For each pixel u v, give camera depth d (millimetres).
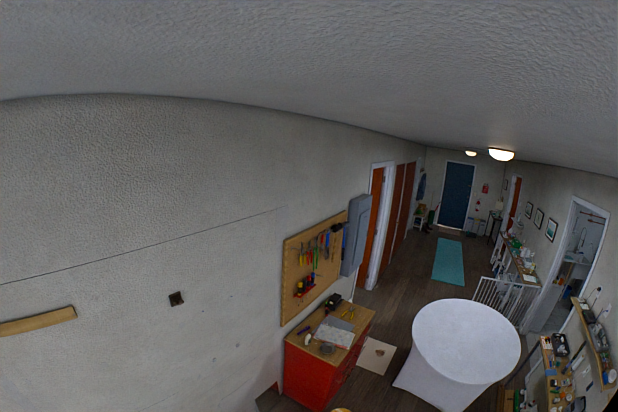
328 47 279
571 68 103
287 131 1171
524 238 2955
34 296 320
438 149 6393
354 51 283
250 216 1062
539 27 87
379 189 3210
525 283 1971
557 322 1644
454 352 1330
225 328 1021
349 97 637
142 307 658
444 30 170
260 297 1215
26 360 207
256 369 1297
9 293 236
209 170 843
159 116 643
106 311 539
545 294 1660
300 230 1428
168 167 705
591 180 1045
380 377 1852
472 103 430
